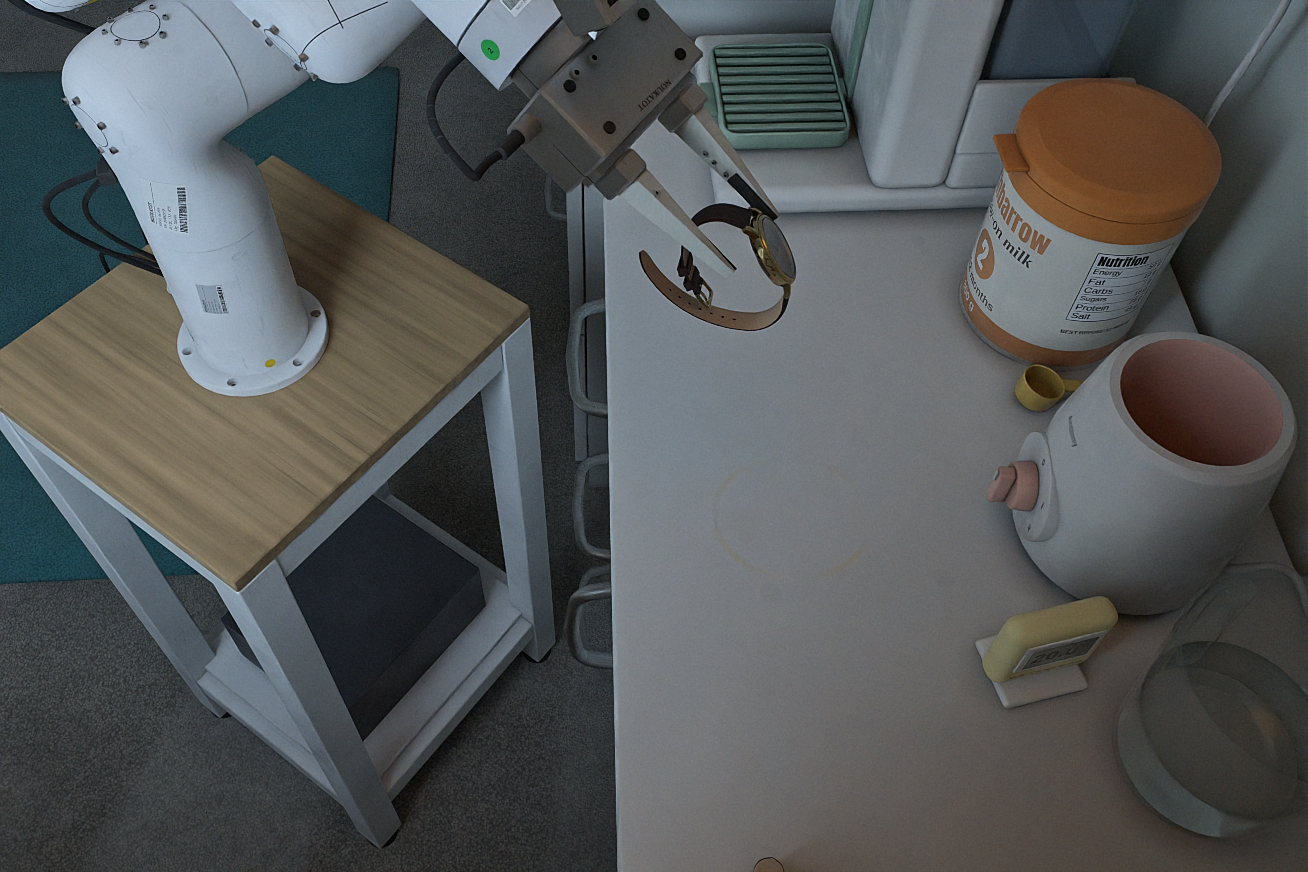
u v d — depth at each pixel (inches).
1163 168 28.81
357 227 42.63
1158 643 28.42
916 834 25.50
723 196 35.56
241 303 35.40
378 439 37.19
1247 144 33.14
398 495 69.30
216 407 37.68
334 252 41.86
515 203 84.06
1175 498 24.96
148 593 49.66
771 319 24.31
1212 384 27.22
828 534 29.87
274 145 86.11
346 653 52.75
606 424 64.82
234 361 37.41
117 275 40.83
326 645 52.94
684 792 25.85
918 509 30.42
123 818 57.76
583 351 59.58
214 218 32.57
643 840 25.21
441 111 89.63
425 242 81.47
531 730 61.17
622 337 33.46
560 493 69.80
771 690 27.33
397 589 54.72
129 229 80.60
